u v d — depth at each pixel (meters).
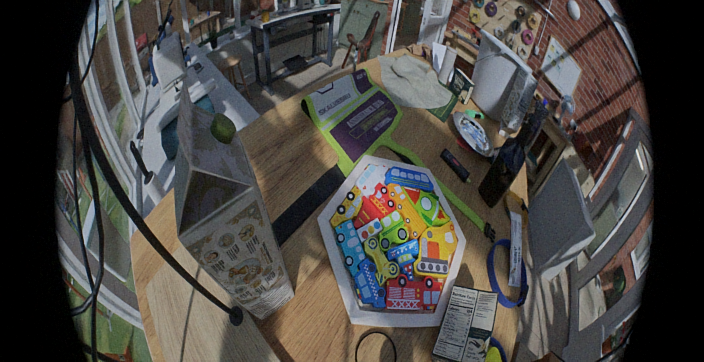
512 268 0.321
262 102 2.076
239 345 0.203
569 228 0.944
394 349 0.248
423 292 0.281
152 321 0.170
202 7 3.173
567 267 1.331
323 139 0.469
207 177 0.101
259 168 0.397
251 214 0.124
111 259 0.519
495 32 1.704
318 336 0.249
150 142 0.516
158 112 0.632
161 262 0.236
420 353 0.247
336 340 0.250
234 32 1.751
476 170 0.497
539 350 0.859
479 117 0.672
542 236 1.357
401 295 0.276
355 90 0.598
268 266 0.172
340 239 0.307
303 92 0.577
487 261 0.344
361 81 0.622
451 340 0.221
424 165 0.457
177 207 0.089
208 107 0.547
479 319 0.218
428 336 0.263
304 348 0.236
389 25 2.780
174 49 0.427
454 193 0.435
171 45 0.409
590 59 0.689
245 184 0.114
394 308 0.266
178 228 0.084
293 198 0.370
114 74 1.447
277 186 0.379
